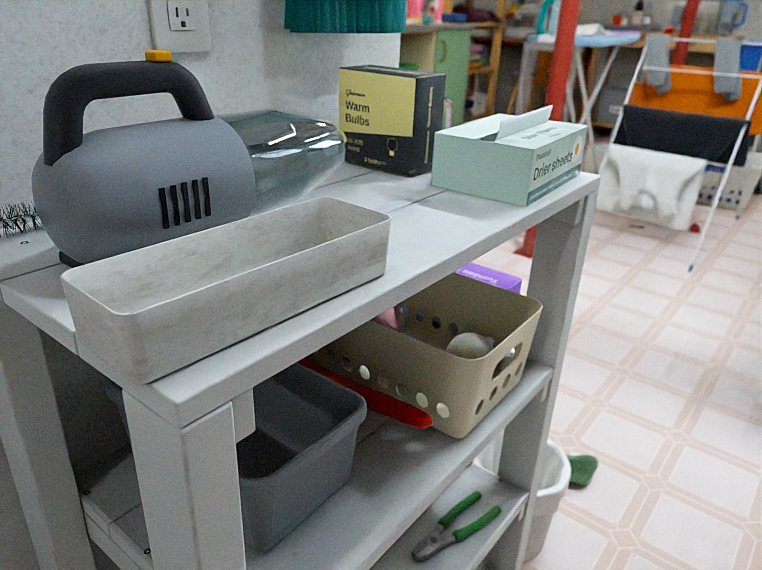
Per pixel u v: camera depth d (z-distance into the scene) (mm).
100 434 720
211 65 687
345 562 577
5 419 576
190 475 353
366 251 455
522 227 638
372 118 759
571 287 838
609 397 1773
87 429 704
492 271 940
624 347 2034
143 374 336
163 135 466
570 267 826
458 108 4462
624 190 2883
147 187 438
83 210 417
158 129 469
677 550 1285
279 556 581
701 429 1654
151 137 458
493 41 5146
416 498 654
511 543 1071
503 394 805
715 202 2607
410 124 725
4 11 515
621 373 1890
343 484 660
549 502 1144
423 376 725
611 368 1914
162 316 330
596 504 1393
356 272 455
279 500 556
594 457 1451
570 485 1444
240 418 379
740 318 2254
